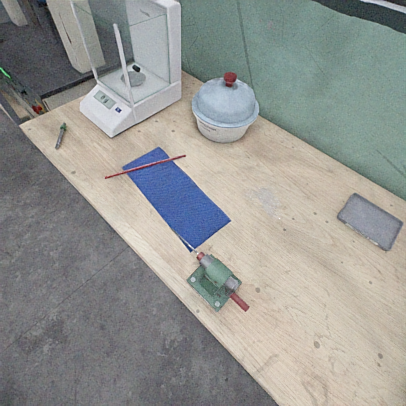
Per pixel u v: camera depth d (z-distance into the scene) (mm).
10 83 1211
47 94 903
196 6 805
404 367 475
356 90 627
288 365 466
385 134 642
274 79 769
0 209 1562
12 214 1547
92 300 1292
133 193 668
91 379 1107
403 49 518
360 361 477
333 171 755
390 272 582
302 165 762
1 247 1424
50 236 1479
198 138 805
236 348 477
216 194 682
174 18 665
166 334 1223
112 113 774
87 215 1572
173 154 758
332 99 682
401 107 582
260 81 808
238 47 789
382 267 588
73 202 1621
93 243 1469
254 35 727
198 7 802
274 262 580
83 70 967
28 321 1221
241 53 795
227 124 700
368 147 693
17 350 1152
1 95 1492
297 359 473
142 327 1234
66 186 1689
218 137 758
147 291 1332
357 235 634
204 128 752
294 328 503
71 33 855
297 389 447
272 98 816
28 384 1085
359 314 525
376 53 553
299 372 461
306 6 592
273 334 495
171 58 747
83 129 798
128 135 794
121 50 608
